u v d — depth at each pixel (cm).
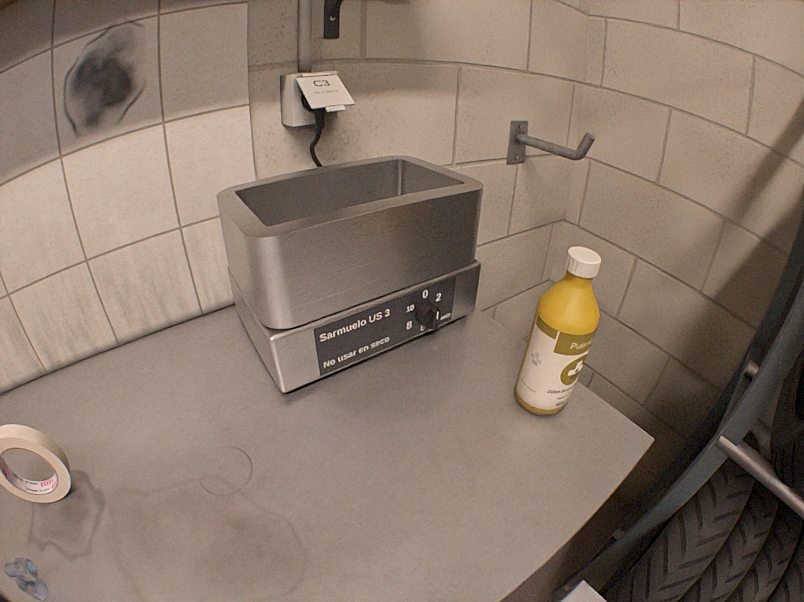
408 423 42.0
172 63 36.2
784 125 44.2
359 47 50.5
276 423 41.0
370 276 42.8
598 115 84.8
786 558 29.7
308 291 38.9
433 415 43.0
